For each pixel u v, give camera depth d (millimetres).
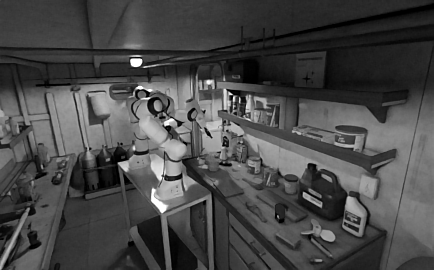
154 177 1848
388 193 1180
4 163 2819
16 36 903
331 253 1066
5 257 1323
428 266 837
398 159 1117
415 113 1030
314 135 1344
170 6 537
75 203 3238
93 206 3155
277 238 1193
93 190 3326
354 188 1342
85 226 2746
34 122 3168
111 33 699
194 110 1696
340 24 796
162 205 1459
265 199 1527
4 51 708
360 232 1183
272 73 1822
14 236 1488
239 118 1959
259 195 1577
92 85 3395
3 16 592
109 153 3405
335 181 1313
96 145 3604
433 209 1022
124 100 3649
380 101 958
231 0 502
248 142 2270
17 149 3147
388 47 1087
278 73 1763
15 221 1915
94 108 3264
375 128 1191
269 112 1687
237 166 2102
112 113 3609
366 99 1006
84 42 1125
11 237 1479
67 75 3225
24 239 1703
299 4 546
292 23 775
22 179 2157
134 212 2998
